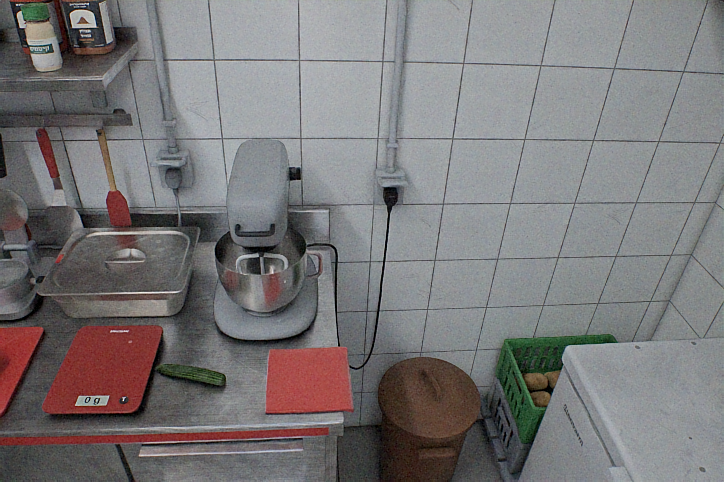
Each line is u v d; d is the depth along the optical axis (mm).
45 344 1162
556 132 1439
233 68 1266
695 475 1014
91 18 1046
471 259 1665
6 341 1146
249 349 1181
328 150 1411
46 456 1046
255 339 1188
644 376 1225
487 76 1333
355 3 1207
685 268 1769
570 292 1785
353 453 1992
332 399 1071
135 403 1020
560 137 1449
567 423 1302
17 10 1026
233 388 1090
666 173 1546
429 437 1522
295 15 1210
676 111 1433
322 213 1487
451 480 1915
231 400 1065
